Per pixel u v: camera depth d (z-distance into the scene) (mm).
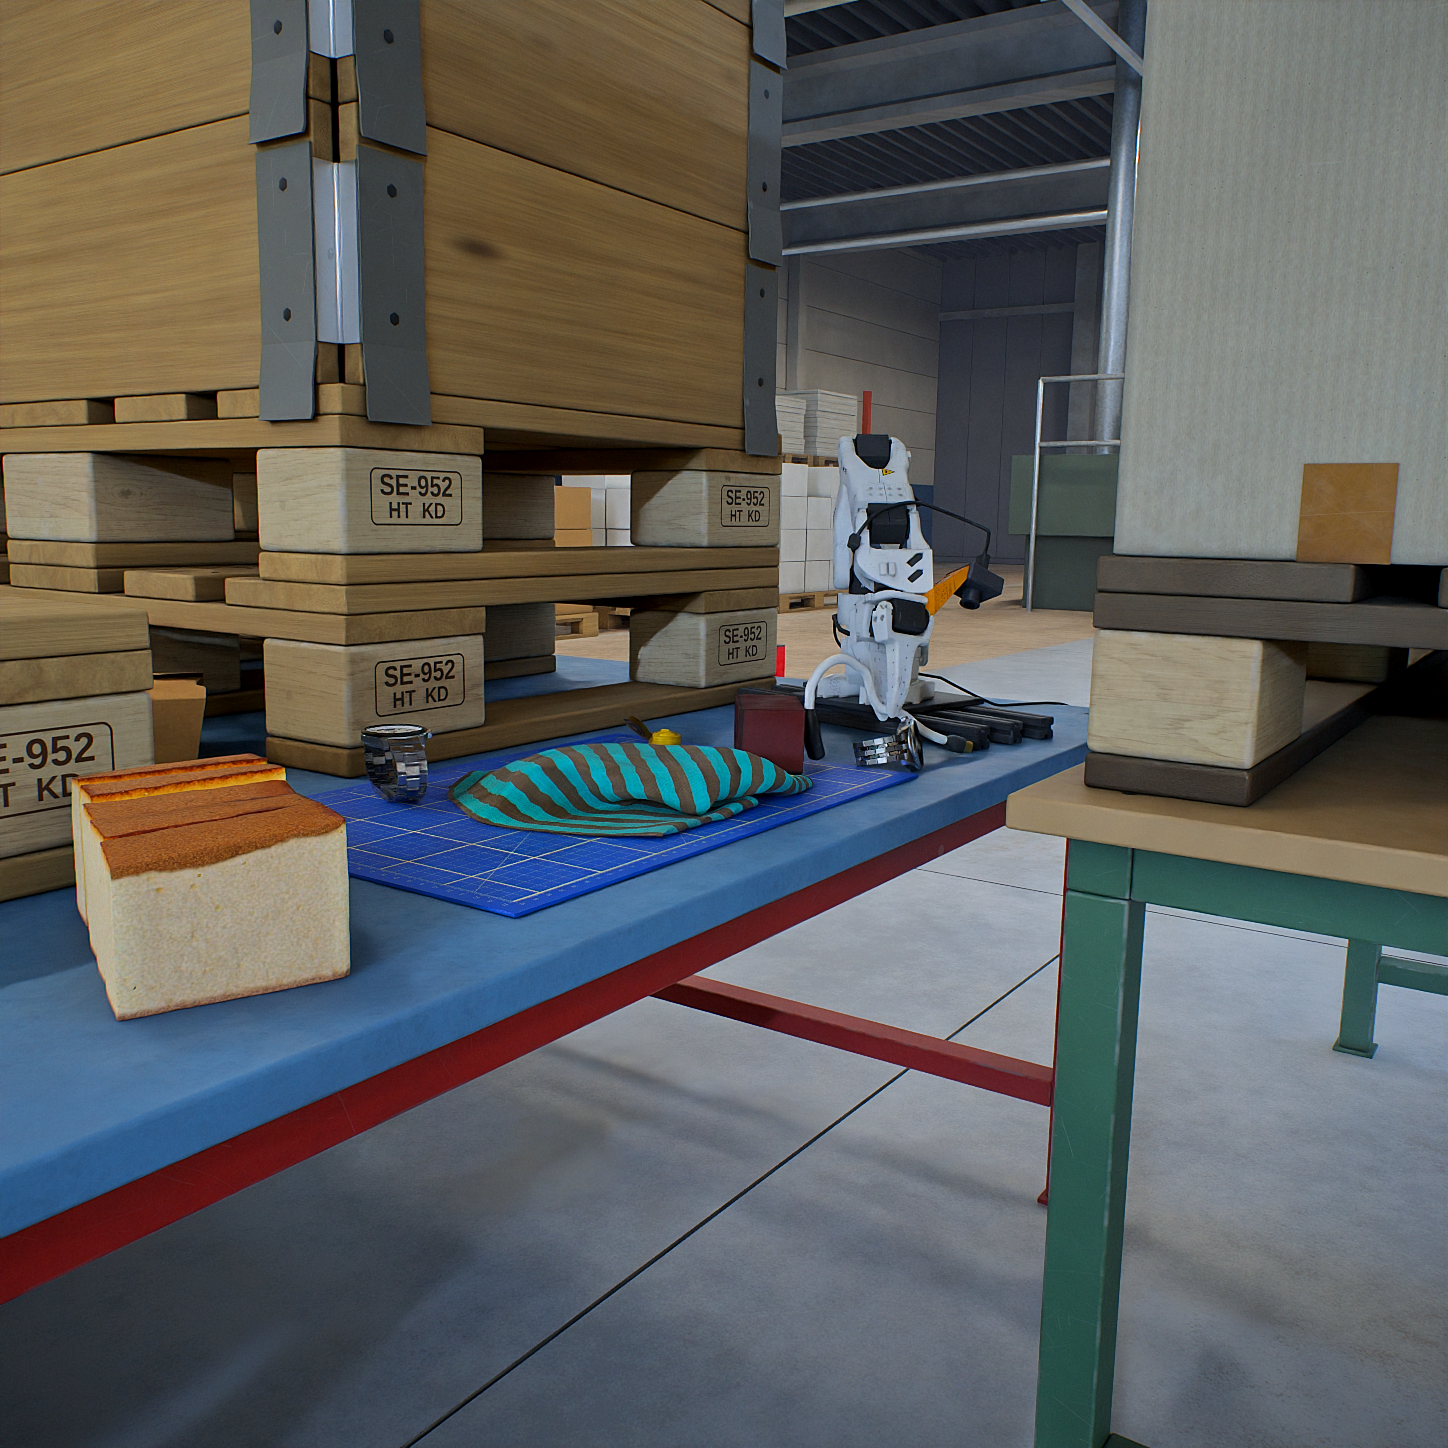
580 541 7729
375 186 932
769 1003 1631
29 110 1102
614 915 653
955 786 983
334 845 546
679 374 1251
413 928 628
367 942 606
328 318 936
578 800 859
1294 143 715
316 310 928
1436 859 663
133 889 502
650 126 1179
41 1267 437
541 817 838
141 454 1160
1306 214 716
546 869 726
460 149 996
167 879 509
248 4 932
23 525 1184
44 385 1138
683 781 841
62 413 1129
